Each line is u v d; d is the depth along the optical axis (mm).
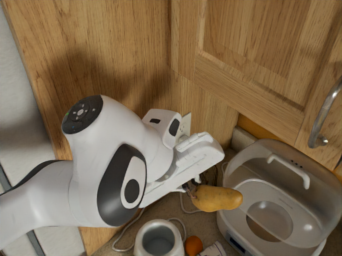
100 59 637
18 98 594
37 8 513
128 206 478
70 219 491
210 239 1014
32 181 513
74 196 472
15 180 684
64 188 484
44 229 821
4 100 579
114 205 461
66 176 492
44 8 520
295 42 514
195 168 654
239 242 940
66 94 626
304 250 919
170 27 706
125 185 472
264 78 594
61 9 538
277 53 545
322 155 574
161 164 575
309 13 480
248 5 543
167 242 951
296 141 600
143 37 683
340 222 1049
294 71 540
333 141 546
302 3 479
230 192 668
